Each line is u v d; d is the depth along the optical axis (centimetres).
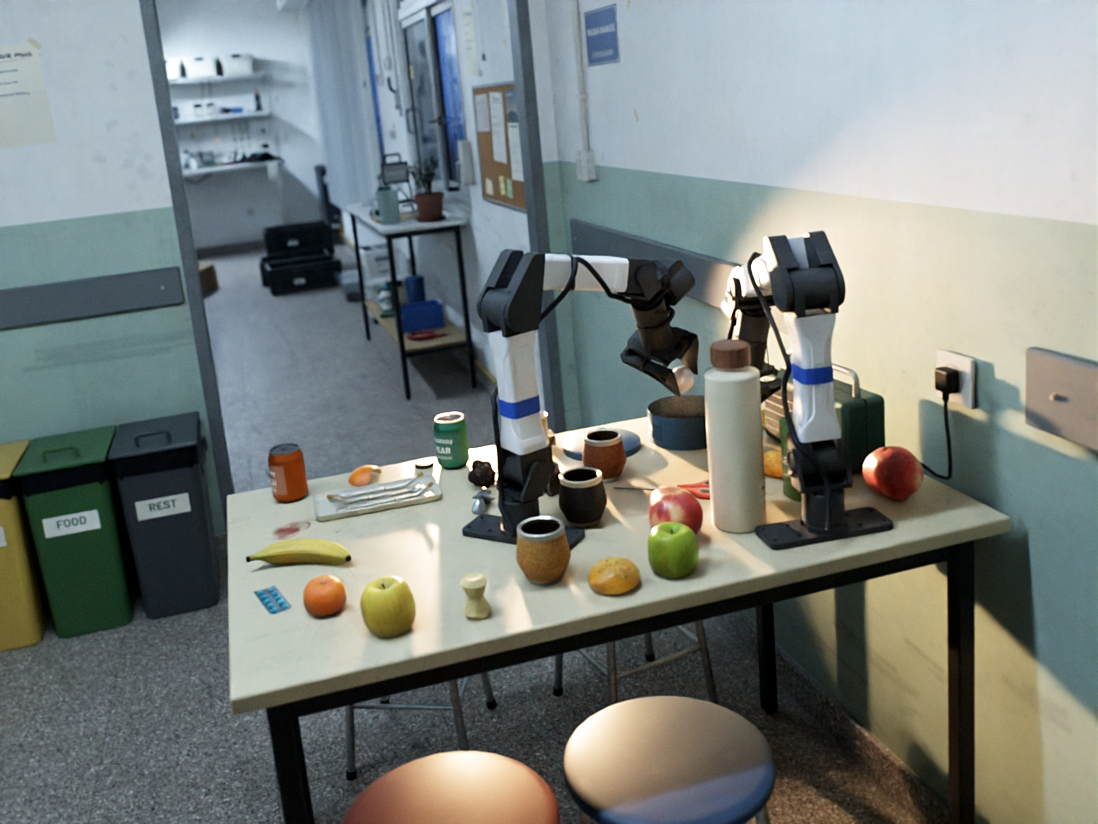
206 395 332.2
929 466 176.9
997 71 148.0
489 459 201.1
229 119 1109.0
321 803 216.9
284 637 140.6
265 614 147.6
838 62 185.3
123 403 326.0
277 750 133.0
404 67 622.9
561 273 160.0
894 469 161.4
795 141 203.2
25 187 307.4
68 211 311.7
